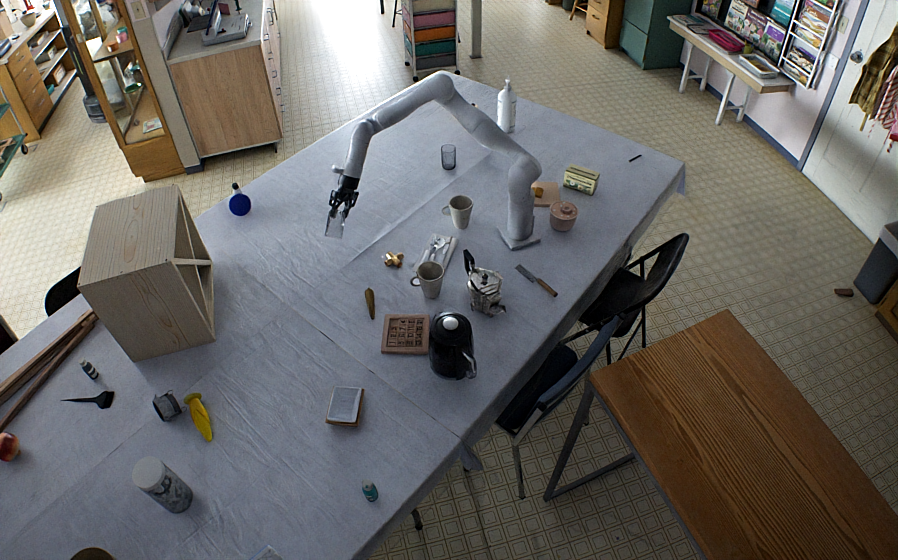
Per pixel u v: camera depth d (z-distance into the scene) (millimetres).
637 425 1206
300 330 1756
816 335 2476
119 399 1567
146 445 1454
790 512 1005
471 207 1992
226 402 1564
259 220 2163
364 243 2039
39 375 1627
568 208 2004
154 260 1448
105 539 1235
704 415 1208
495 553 1877
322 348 1702
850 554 910
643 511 1947
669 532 1873
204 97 3359
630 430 1201
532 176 1778
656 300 2716
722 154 3644
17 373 1570
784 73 3301
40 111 4347
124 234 1537
